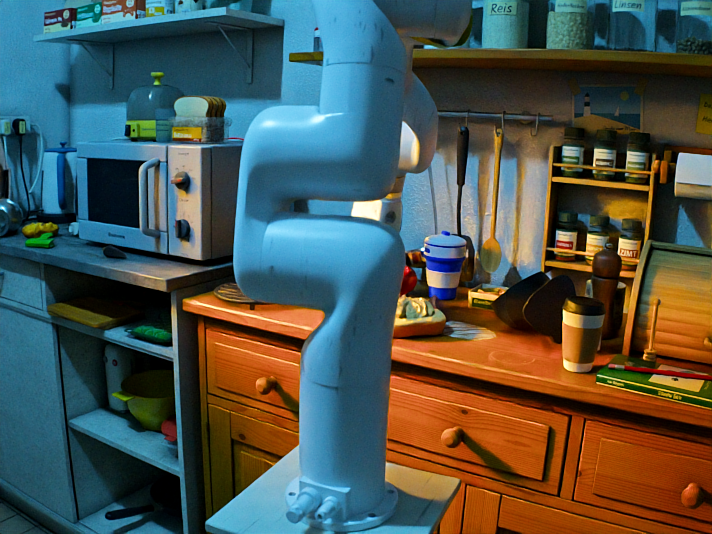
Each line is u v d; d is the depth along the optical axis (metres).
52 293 1.653
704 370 1.025
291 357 1.259
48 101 2.108
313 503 0.686
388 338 0.681
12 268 1.699
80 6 1.904
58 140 2.169
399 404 1.148
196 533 1.521
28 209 1.998
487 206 1.490
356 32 0.636
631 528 0.976
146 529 1.798
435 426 1.119
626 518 0.975
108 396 1.821
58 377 1.693
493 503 1.091
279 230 0.667
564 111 1.365
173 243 1.480
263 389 1.253
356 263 0.638
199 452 1.498
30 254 1.589
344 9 0.639
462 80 1.469
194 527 1.512
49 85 2.100
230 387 1.350
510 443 1.052
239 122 1.811
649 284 1.090
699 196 1.152
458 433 1.068
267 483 0.777
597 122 1.332
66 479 1.754
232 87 1.804
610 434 0.969
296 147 0.650
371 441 0.691
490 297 1.334
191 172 1.417
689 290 1.057
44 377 1.717
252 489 0.762
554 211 1.389
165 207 1.476
